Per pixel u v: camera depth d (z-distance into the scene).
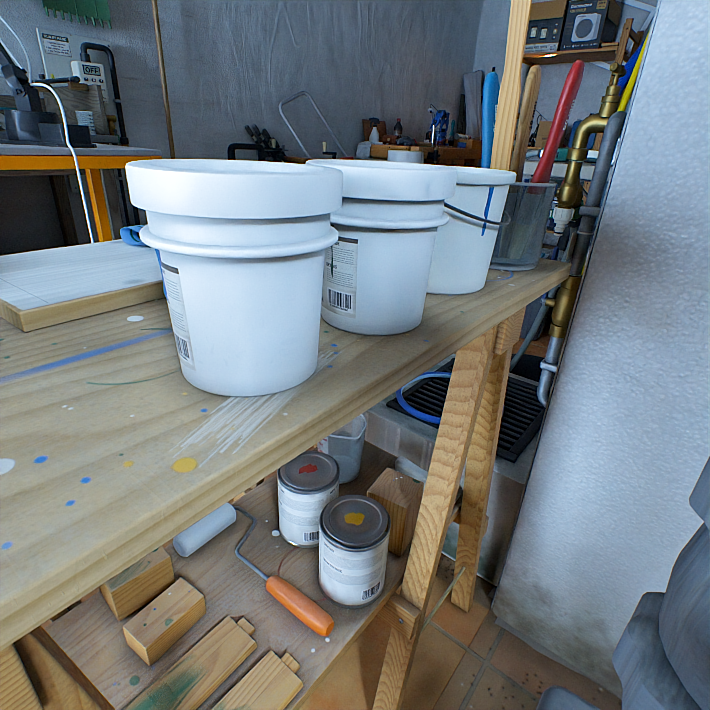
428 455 1.008
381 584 0.640
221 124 2.624
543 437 0.753
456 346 0.383
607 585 0.763
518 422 1.050
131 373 0.285
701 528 0.168
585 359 0.668
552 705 0.124
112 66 2.056
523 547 0.848
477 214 0.425
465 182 0.404
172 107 2.382
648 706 0.169
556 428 0.731
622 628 0.771
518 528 0.843
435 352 0.353
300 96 3.004
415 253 0.333
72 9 1.899
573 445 0.722
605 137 0.652
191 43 2.356
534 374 1.605
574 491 0.746
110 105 2.134
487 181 0.407
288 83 2.898
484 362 0.530
